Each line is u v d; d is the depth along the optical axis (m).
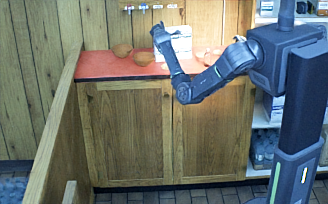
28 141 2.815
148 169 2.578
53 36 2.445
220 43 2.524
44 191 1.415
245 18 2.414
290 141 1.614
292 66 1.489
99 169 2.554
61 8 2.361
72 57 2.281
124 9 2.368
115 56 2.419
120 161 2.536
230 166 2.601
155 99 2.330
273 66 1.527
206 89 1.663
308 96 1.524
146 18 2.421
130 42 2.492
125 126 2.410
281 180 1.701
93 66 2.315
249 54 1.519
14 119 2.720
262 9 2.265
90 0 2.348
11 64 2.519
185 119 2.406
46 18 2.386
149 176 2.607
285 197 1.739
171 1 2.359
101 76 2.216
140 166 2.563
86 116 2.379
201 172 2.613
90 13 2.387
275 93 1.598
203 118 2.409
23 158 2.886
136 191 2.741
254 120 2.546
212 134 2.469
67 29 2.428
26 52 2.486
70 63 2.218
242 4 2.405
